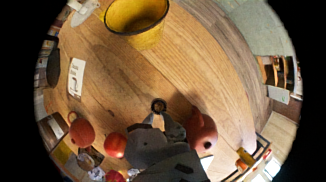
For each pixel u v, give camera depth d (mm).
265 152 625
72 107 163
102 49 147
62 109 157
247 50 923
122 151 143
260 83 1094
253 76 1034
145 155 63
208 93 194
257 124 1364
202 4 722
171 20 149
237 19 661
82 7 72
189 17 150
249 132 264
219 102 203
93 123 181
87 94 163
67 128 161
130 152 66
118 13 83
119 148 140
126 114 185
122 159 218
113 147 134
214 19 789
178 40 162
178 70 176
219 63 181
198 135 140
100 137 193
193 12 754
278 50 358
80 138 121
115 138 150
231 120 224
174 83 181
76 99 157
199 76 183
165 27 153
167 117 132
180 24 153
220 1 595
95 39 137
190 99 192
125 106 181
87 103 168
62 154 490
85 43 133
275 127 1075
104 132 190
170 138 75
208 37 165
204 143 137
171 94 185
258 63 904
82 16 99
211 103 200
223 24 810
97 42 140
